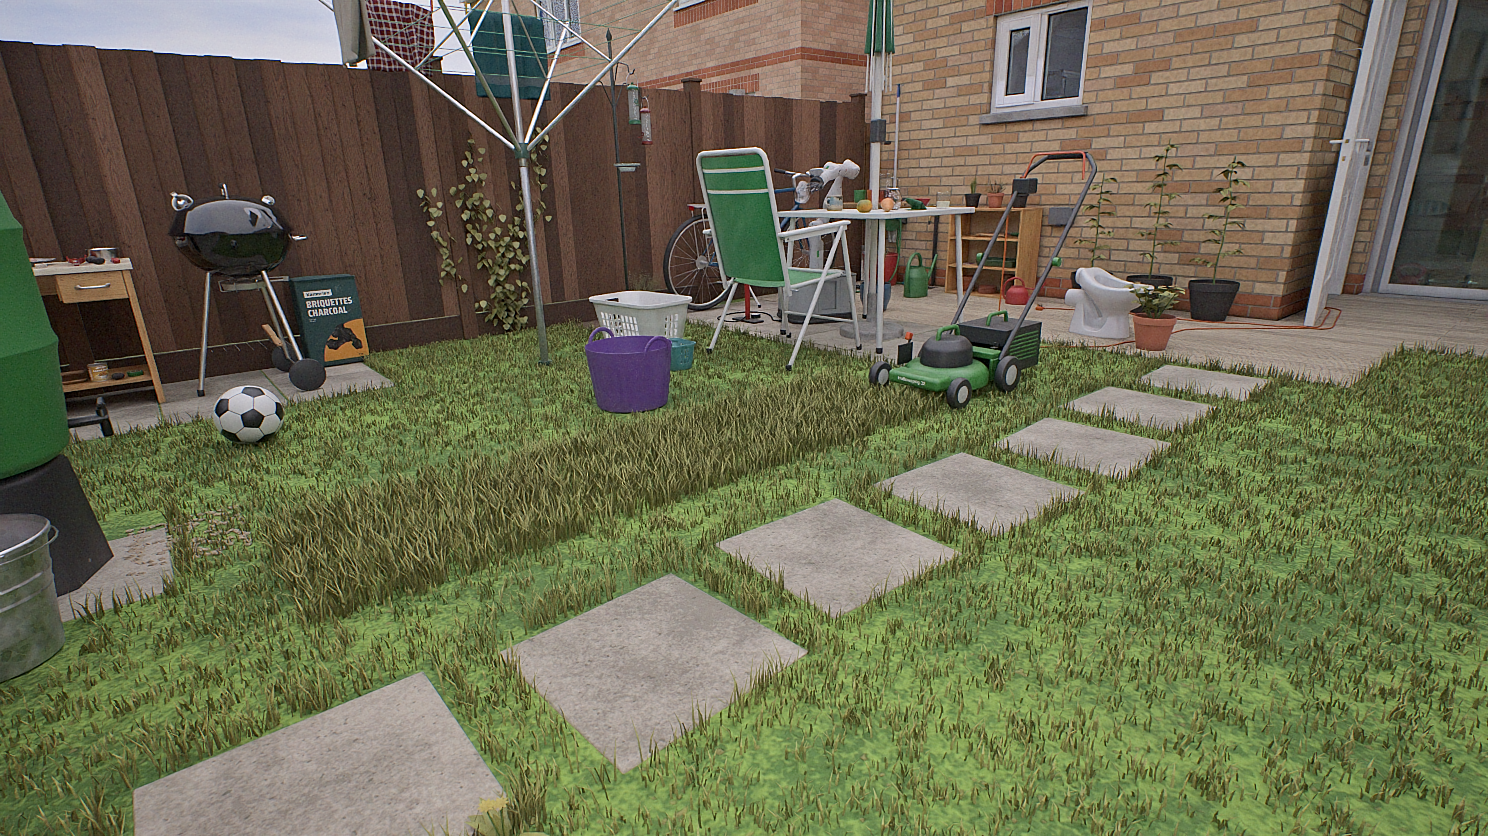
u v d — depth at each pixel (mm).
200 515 2110
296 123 3746
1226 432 2521
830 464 2378
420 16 3661
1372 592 1581
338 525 2029
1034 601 1580
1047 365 3524
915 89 6053
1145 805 1061
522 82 4057
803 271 4039
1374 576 1633
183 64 3418
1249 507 1935
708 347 4150
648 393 2952
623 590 1664
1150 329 3737
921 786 1105
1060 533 1878
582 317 5013
